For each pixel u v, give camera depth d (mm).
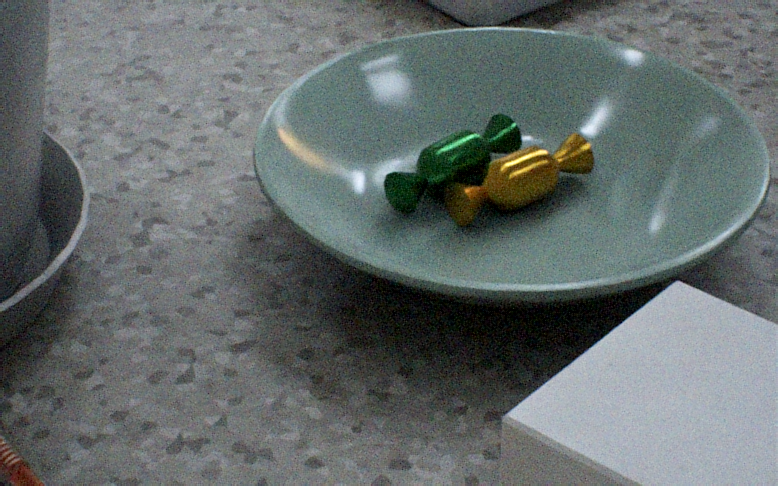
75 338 456
